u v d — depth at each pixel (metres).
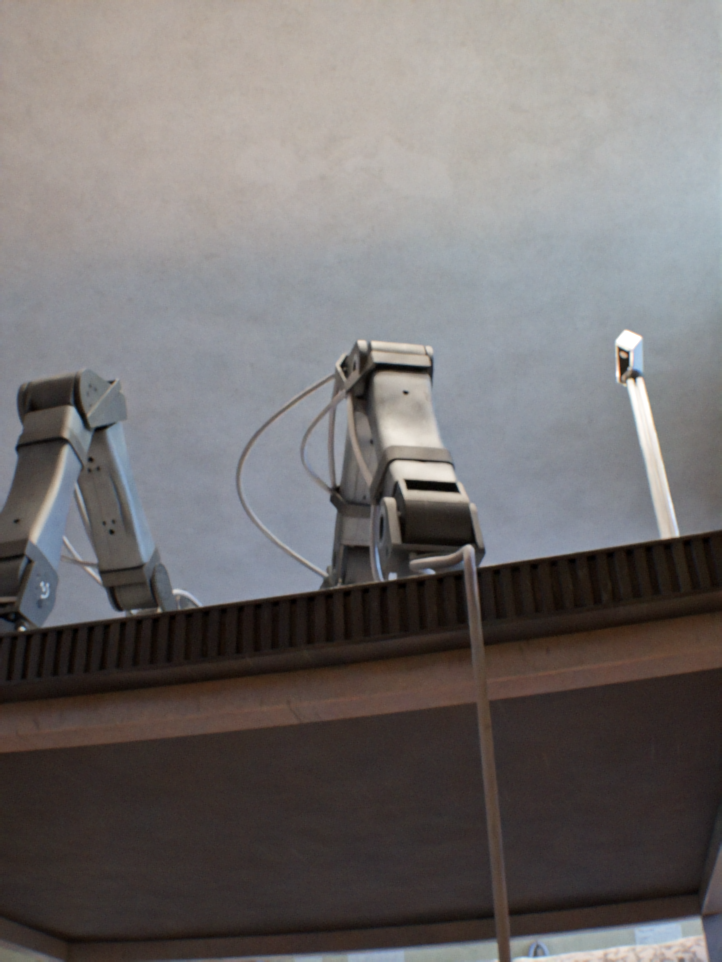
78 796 1.005
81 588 4.027
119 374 2.988
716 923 1.477
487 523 3.716
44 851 1.183
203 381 3.028
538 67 2.180
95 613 4.202
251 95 2.225
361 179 2.433
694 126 2.310
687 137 2.337
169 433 3.227
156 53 2.123
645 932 4.778
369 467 1.196
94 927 1.575
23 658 0.755
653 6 2.050
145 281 2.686
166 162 2.369
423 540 0.879
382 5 2.049
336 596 0.720
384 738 0.885
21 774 0.950
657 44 2.128
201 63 2.150
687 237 2.602
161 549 3.799
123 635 0.748
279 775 0.958
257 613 0.731
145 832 1.113
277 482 3.466
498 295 2.770
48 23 2.045
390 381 1.063
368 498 1.209
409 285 2.731
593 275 2.713
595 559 0.689
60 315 2.776
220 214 2.508
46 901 1.416
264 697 0.737
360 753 0.914
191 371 2.989
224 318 2.813
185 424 3.193
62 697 0.762
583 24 2.090
